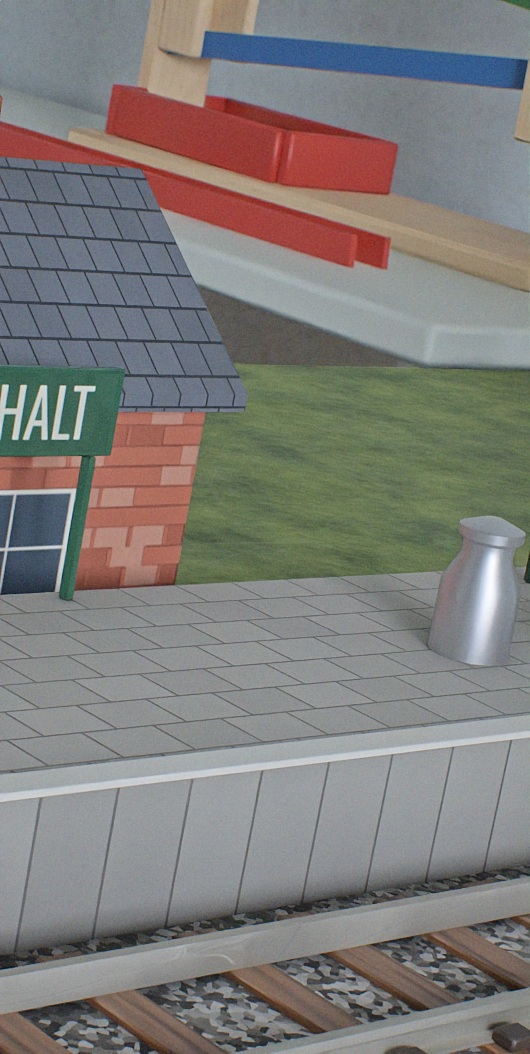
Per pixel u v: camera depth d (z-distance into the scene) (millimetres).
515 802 486
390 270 1289
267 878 446
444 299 1219
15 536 538
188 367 557
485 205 1592
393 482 832
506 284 1313
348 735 461
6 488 533
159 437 558
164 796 423
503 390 1048
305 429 892
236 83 1764
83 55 1890
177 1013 398
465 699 496
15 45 1952
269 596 545
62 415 498
